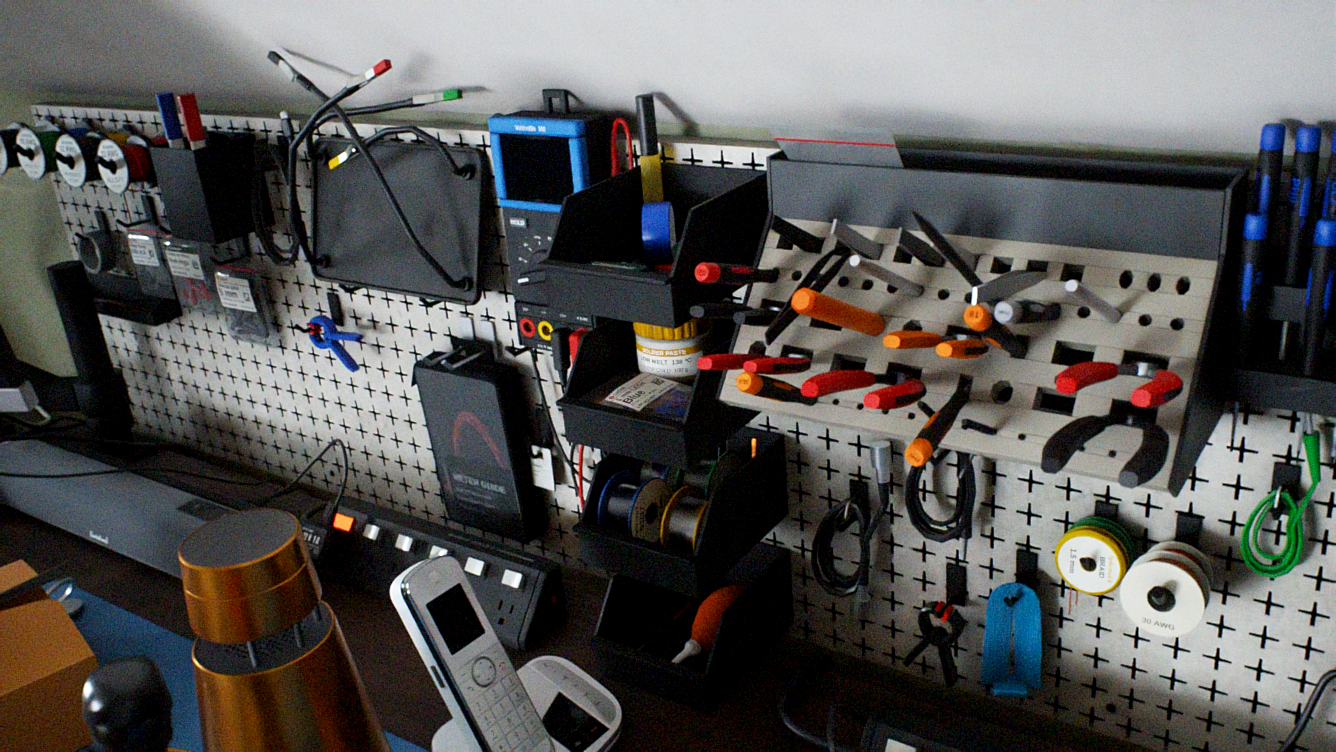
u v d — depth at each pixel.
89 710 0.487
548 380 1.033
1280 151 0.623
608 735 0.837
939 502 0.851
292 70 0.988
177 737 0.904
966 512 0.810
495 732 0.786
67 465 1.215
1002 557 0.838
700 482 0.912
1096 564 0.758
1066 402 0.738
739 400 0.758
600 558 0.883
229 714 0.637
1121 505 0.772
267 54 1.032
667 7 0.741
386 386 1.174
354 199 1.065
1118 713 0.832
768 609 0.932
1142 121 0.679
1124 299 0.656
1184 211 0.637
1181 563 0.714
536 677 0.871
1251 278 0.631
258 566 0.618
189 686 0.962
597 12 0.776
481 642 0.800
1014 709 0.909
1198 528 0.744
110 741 0.490
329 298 1.160
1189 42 0.602
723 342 0.904
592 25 0.794
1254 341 0.683
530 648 0.975
